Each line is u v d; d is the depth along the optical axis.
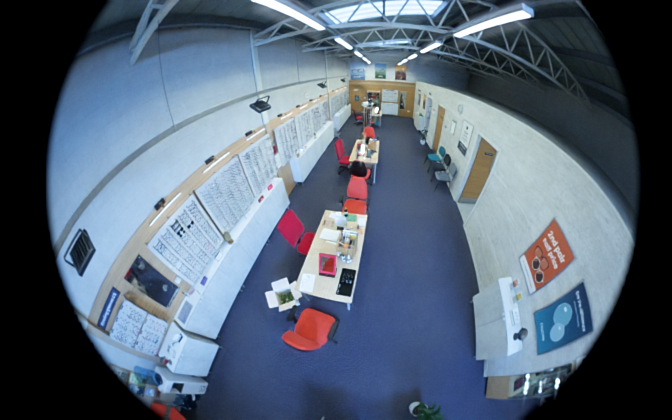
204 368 0.855
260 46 2.530
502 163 2.165
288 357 1.570
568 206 0.691
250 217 2.808
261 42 2.257
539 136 1.204
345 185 5.034
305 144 5.322
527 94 3.520
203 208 1.999
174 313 1.088
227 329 1.758
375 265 2.964
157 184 1.226
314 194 4.755
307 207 4.339
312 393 1.080
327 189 4.915
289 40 3.416
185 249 1.485
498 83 5.388
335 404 0.928
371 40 5.485
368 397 1.017
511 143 1.882
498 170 2.288
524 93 3.690
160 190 1.274
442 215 3.834
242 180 2.736
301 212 4.197
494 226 2.239
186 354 0.735
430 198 4.378
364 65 9.834
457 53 5.404
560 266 0.609
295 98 4.458
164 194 1.336
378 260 3.048
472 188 3.766
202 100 1.721
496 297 1.384
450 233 3.361
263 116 3.191
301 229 3.004
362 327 2.028
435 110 6.152
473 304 1.954
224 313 1.841
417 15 2.613
